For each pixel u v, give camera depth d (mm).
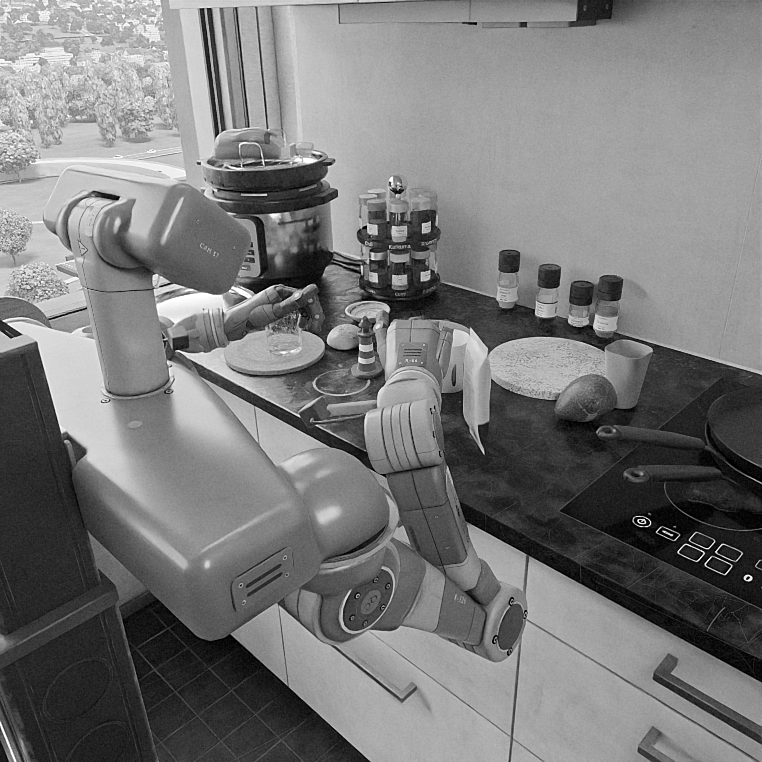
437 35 1529
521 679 1062
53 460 596
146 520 519
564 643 972
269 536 510
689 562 869
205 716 1747
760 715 788
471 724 1197
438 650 1190
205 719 1739
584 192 1415
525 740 1106
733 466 1034
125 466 576
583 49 1318
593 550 893
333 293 1717
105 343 656
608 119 1330
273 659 1694
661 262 1353
